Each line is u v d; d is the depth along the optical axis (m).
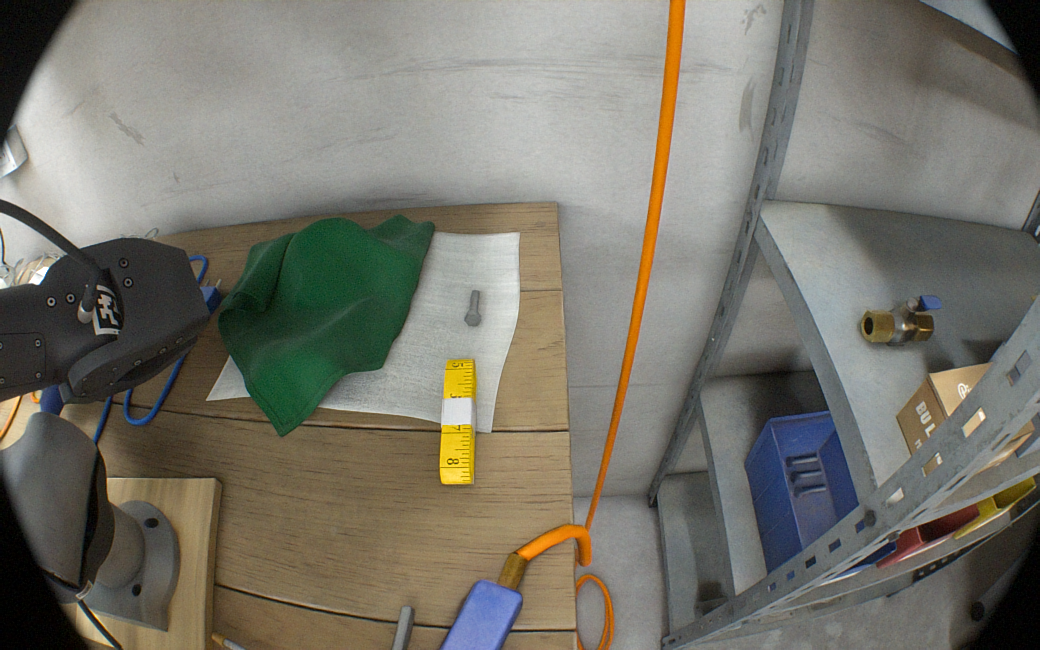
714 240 0.610
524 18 0.417
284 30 0.406
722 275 0.653
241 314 0.458
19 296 0.157
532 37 0.431
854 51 0.402
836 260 0.473
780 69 0.421
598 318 0.716
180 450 0.344
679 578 0.908
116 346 0.214
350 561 0.290
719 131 0.498
